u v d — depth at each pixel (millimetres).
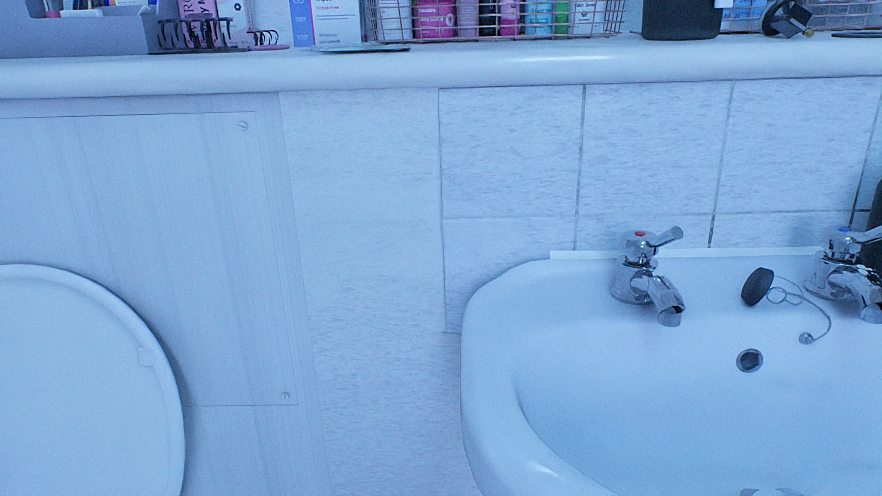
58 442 750
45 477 758
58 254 712
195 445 817
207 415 797
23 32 707
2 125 654
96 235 701
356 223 688
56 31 705
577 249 687
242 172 668
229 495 850
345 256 704
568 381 567
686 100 621
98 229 698
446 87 627
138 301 734
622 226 675
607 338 568
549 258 691
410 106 635
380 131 646
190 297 730
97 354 730
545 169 651
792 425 587
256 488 844
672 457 578
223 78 605
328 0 738
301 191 674
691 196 660
